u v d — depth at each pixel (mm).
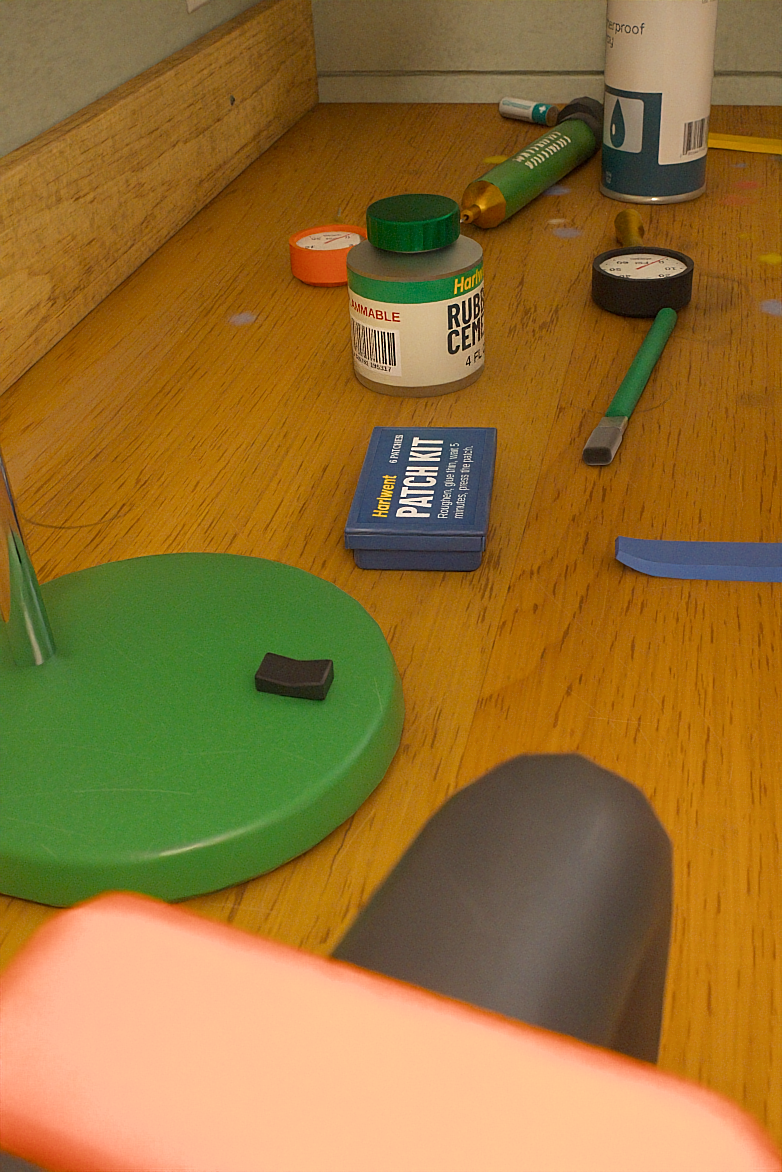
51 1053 112
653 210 770
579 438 532
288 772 339
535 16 973
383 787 363
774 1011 294
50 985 118
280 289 691
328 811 339
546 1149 102
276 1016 114
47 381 607
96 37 701
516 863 144
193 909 329
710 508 480
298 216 794
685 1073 282
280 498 503
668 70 734
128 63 742
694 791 356
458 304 552
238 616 392
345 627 391
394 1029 112
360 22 1003
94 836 323
